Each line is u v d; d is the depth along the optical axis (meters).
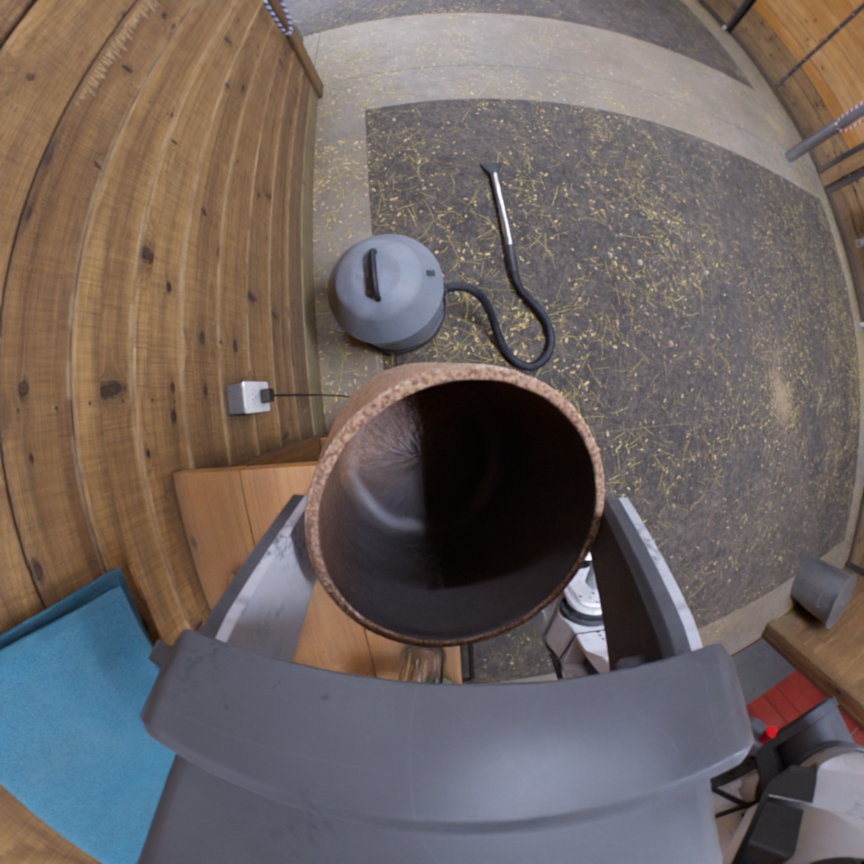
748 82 0.867
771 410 1.252
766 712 0.744
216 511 0.526
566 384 1.339
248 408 0.744
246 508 0.523
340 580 0.092
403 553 0.140
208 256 0.644
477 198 1.285
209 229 0.631
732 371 1.261
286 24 0.647
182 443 0.572
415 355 1.370
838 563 1.249
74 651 0.169
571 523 0.104
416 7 1.106
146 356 0.476
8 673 0.077
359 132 1.278
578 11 0.994
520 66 1.157
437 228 1.312
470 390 0.147
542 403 0.093
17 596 0.155
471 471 0.159
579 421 0.087
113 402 0.397
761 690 0.921
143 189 0.387
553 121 1.201
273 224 0.963
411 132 1.264
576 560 0.096
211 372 0.681
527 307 1.320
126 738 0.172
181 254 0.547
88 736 0.124
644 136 1.156
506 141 1.239
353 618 0.086
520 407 0.115
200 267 0.619
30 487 0.221
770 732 0.177
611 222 1.248
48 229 0.207
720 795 0.118
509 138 1.235
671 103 1.081
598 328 1.306
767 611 1.349
